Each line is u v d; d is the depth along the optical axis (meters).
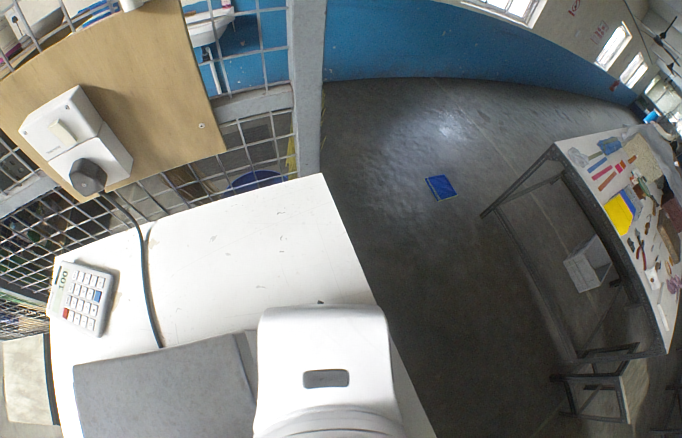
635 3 1.618
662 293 0.525
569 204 1.799
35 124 0.101
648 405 0.778
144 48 0.146
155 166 0.266
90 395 0.099
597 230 1.470
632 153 1.136
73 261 0.236
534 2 1.862
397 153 1.727
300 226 0.336
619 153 1.120
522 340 1.130
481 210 1.573
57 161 0.145
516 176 1.834
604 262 1.325
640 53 3.158
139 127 0.209
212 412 0.127
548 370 1.032
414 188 1.581
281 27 1.479
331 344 0.097
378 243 1.345
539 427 0.842
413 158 1.725
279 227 0.330
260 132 1.659
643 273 0.587
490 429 0.857
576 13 1.912
